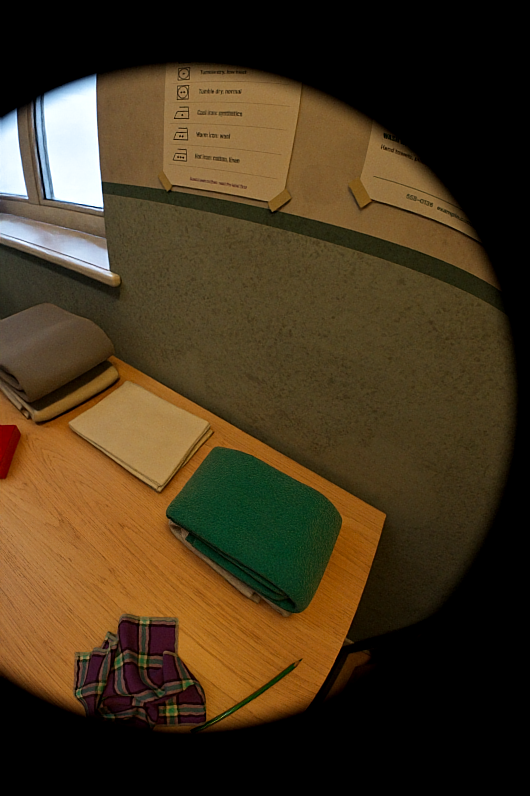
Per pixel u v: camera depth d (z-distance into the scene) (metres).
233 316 0.513
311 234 0.364
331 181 0.315
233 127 0.341
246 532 0.379
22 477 0.520
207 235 0.458
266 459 0.579
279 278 0.425
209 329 0.563
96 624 0.365
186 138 0.385
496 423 0.324
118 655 0.322
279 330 0.472
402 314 0.345
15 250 0.880
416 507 0.474
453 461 0.392
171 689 0.288
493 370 0.301
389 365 0.389
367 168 0.282
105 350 0.645
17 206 1.020
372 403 0.435
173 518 0.402
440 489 0.427
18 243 0.802
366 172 0.285
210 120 0.351
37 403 0.593
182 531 0.450
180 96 0.351
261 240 0.410
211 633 0.366
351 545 0.459
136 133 0.426
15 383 0.564
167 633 0.363
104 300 0.725
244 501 0.412
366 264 0.342
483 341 0.295
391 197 0.284
